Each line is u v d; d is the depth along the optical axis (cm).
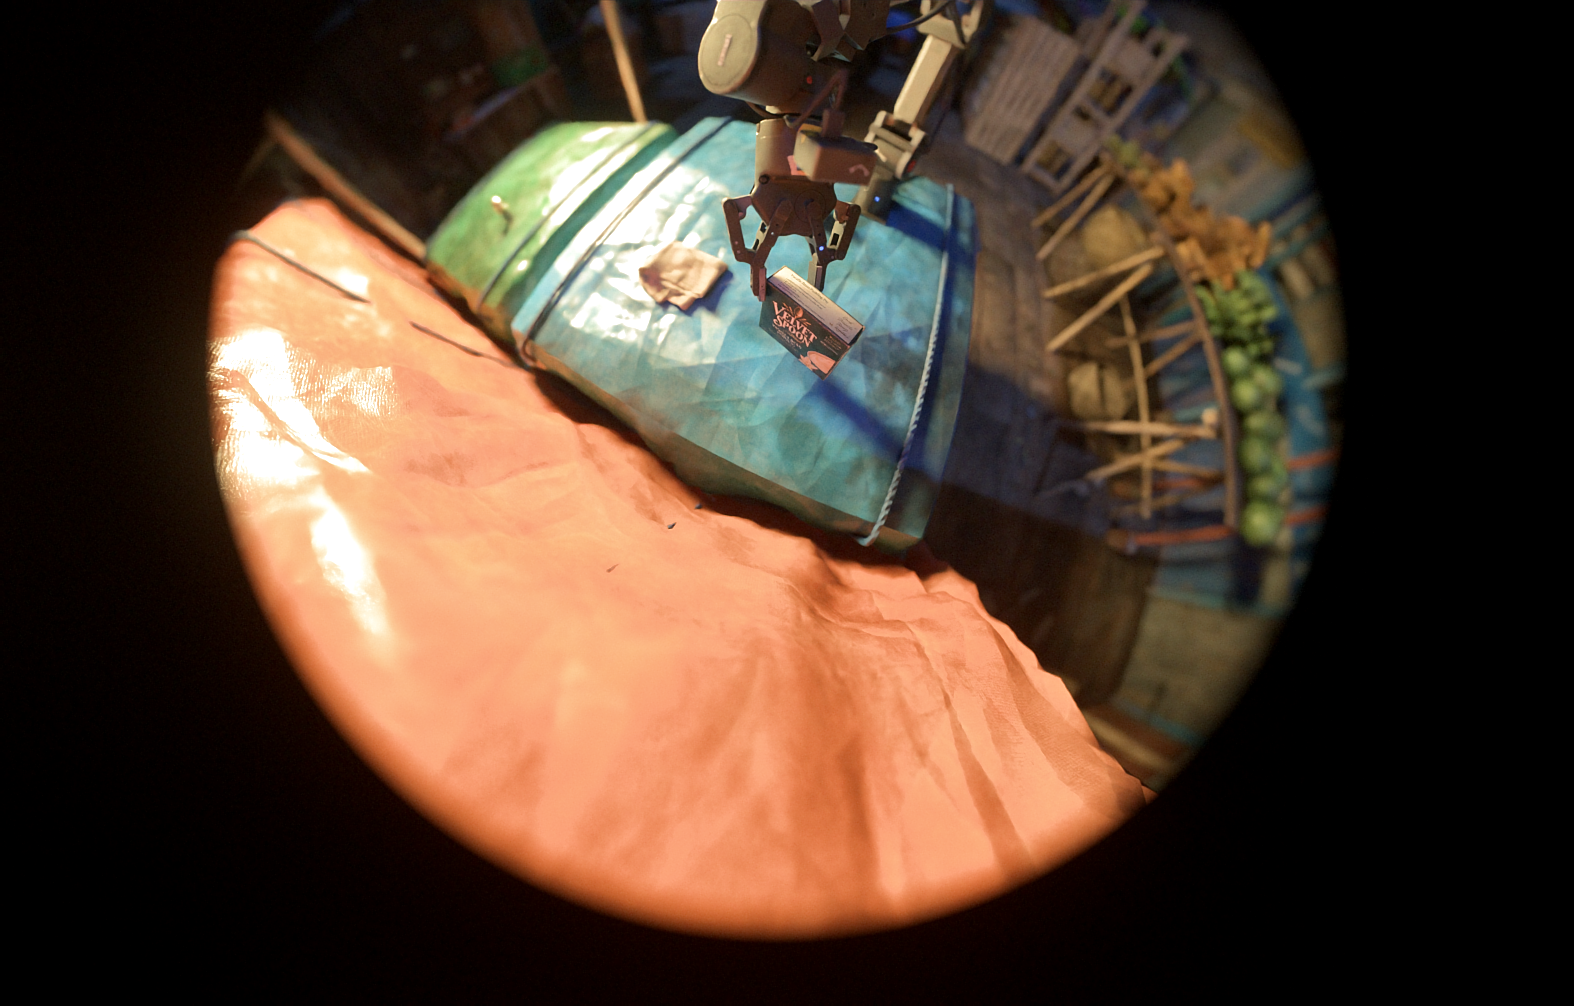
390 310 19.5
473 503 11.2
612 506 22.6
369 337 12.0
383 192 70.5
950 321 41.0
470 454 14.4
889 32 13.2
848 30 11.6
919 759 5.1
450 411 15.2
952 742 5.6
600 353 37.2
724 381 36.5
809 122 16.5
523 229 52.2
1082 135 144.5
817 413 35.4
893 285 42.7
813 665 9.9
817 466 33.1
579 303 40.1
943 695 8.8
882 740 6.2
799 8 9.6
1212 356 31.4
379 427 7.7
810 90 15.3
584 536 16.3
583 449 27.8
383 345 13.4
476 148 103.8
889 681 9.9
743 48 10.7
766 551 27.9
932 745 5.7
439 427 13.3
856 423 35.1
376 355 11.9
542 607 7.2
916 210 50.0
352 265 15.0
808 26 11.0
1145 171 67.2
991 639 12.8
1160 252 56.4
